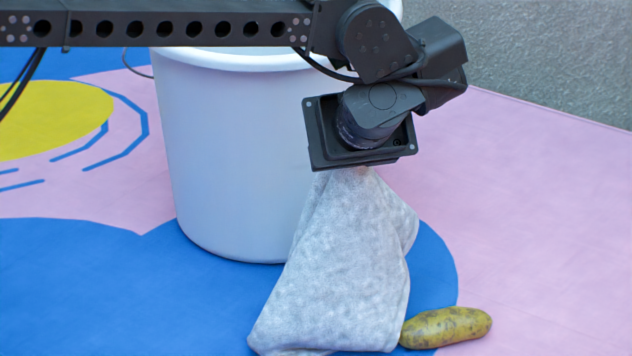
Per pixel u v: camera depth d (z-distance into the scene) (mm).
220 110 1830
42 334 1830
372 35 1533
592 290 1889
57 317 1858
